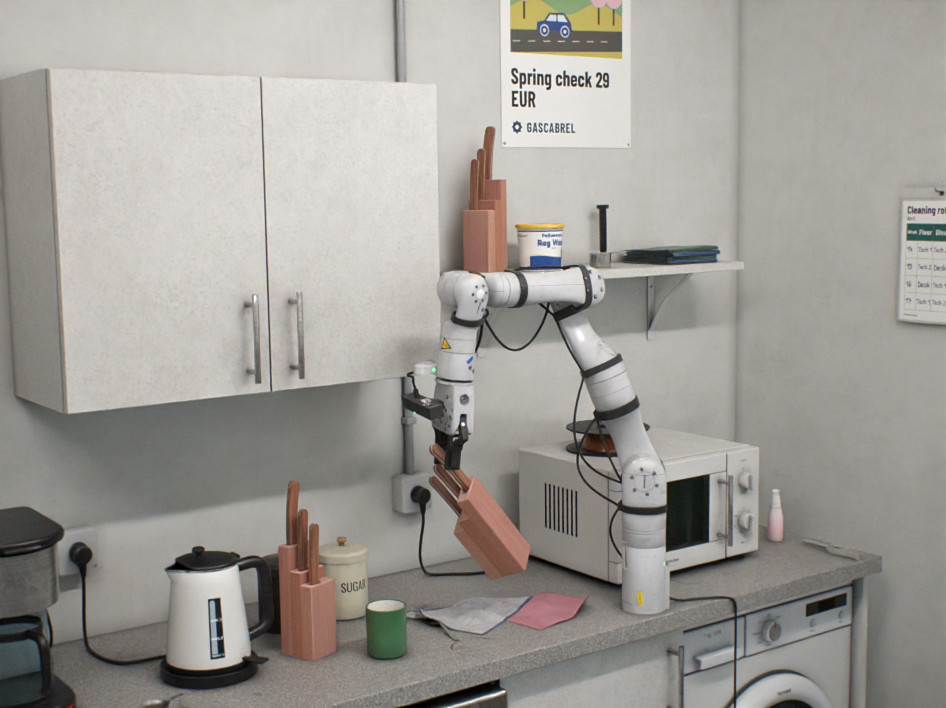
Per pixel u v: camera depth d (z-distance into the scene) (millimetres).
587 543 3025
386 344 2699
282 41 2834
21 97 2383
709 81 3581
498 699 2542
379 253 2670
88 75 2294
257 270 2516
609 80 3373
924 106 3175
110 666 2528
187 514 2806
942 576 3244
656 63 3464
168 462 2770
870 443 3386
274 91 2502
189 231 2428
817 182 3454
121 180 2345
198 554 2451
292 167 2539
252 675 2462
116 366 2371
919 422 3261
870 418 3380
